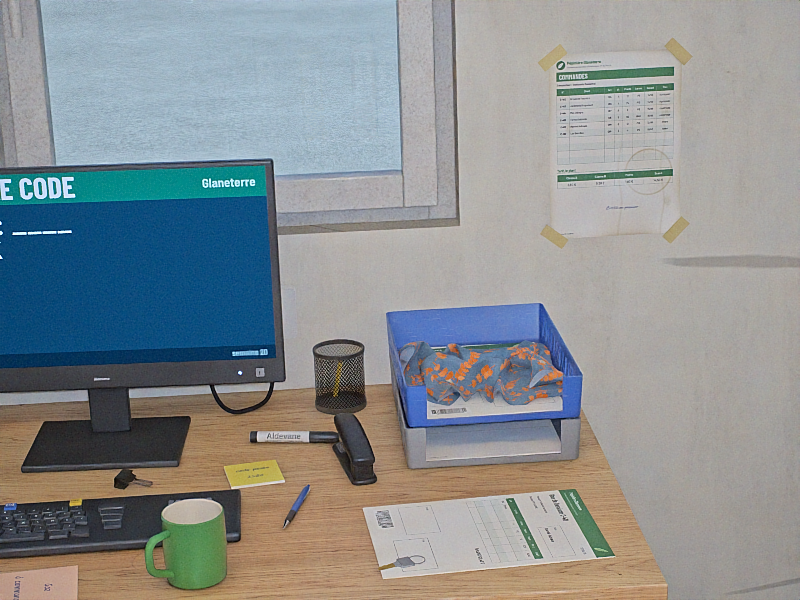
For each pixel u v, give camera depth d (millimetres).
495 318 2678
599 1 2557
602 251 2680
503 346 2655
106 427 2522
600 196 2651
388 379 2721
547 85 2591
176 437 2497
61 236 2389
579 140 2621
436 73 2623
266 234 2394
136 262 2403
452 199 2688
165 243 2395
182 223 2387
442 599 2009
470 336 2682
